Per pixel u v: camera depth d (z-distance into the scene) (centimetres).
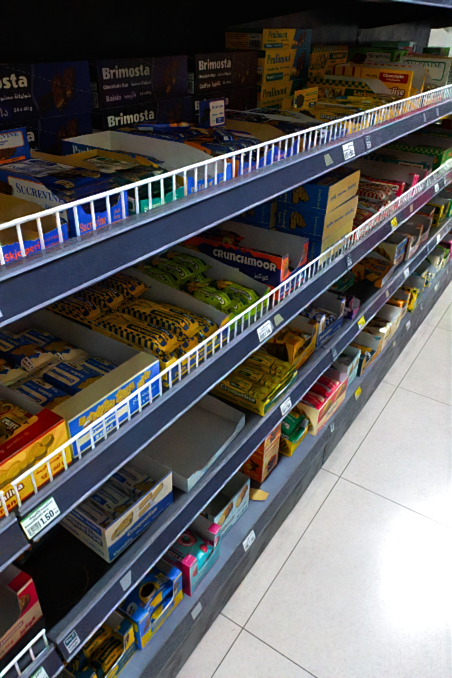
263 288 107.6
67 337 91.1
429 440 184.9
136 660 101.4
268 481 141.6
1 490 58.7
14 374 78.8
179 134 90.5
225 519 122.9
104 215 61.4
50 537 92.9
